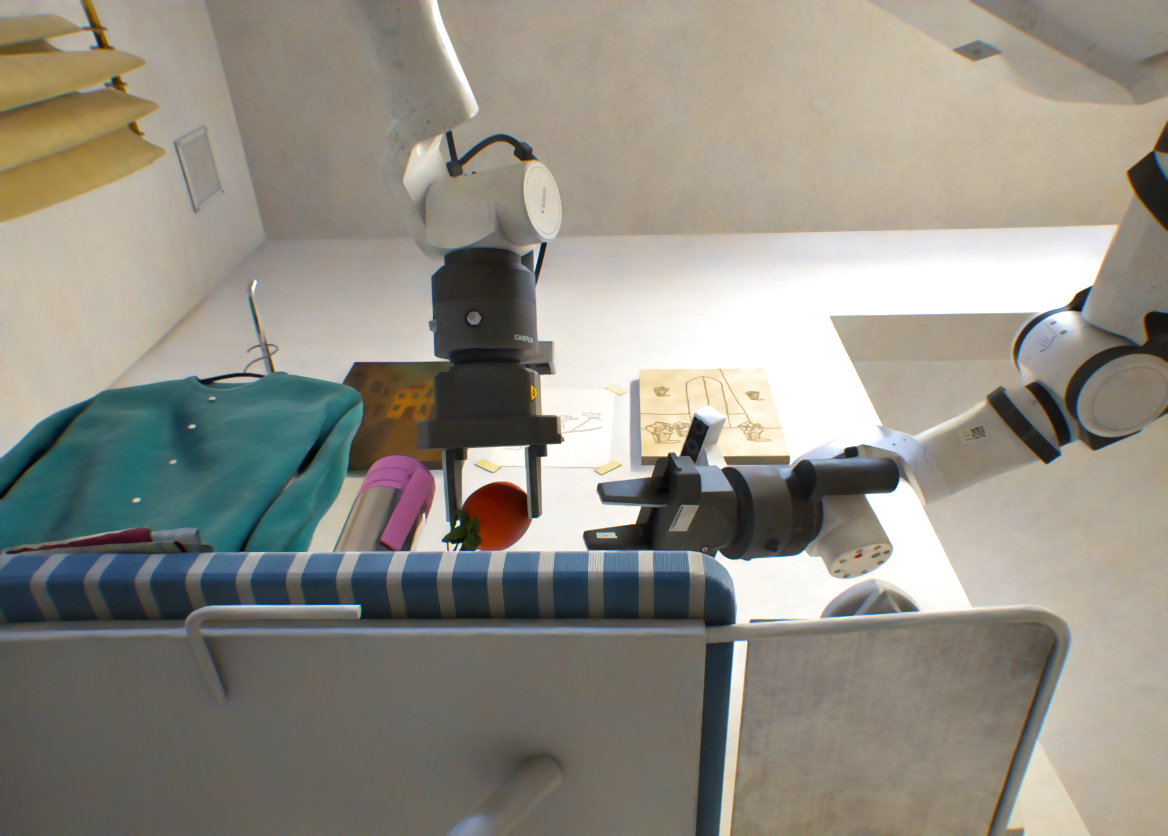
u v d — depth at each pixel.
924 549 1.189
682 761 0.557
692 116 2.165
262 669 0.522
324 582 0.505
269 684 0.529
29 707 0.543
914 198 2.260
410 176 0.699
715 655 0.526
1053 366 0.767
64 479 1.134
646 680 0.518
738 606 1.102
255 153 2.247
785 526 0.775
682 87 2.129
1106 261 0.751
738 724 0.946
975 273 2.034
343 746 0.558
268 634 0.508
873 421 1.479
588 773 0.566
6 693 0.536
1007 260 2.098
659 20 2.052
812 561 1.173
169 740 0.559
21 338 1.436
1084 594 2.968
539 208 0.691
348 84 2.149
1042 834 0.834
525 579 0.500
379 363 1.673
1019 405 0.784
